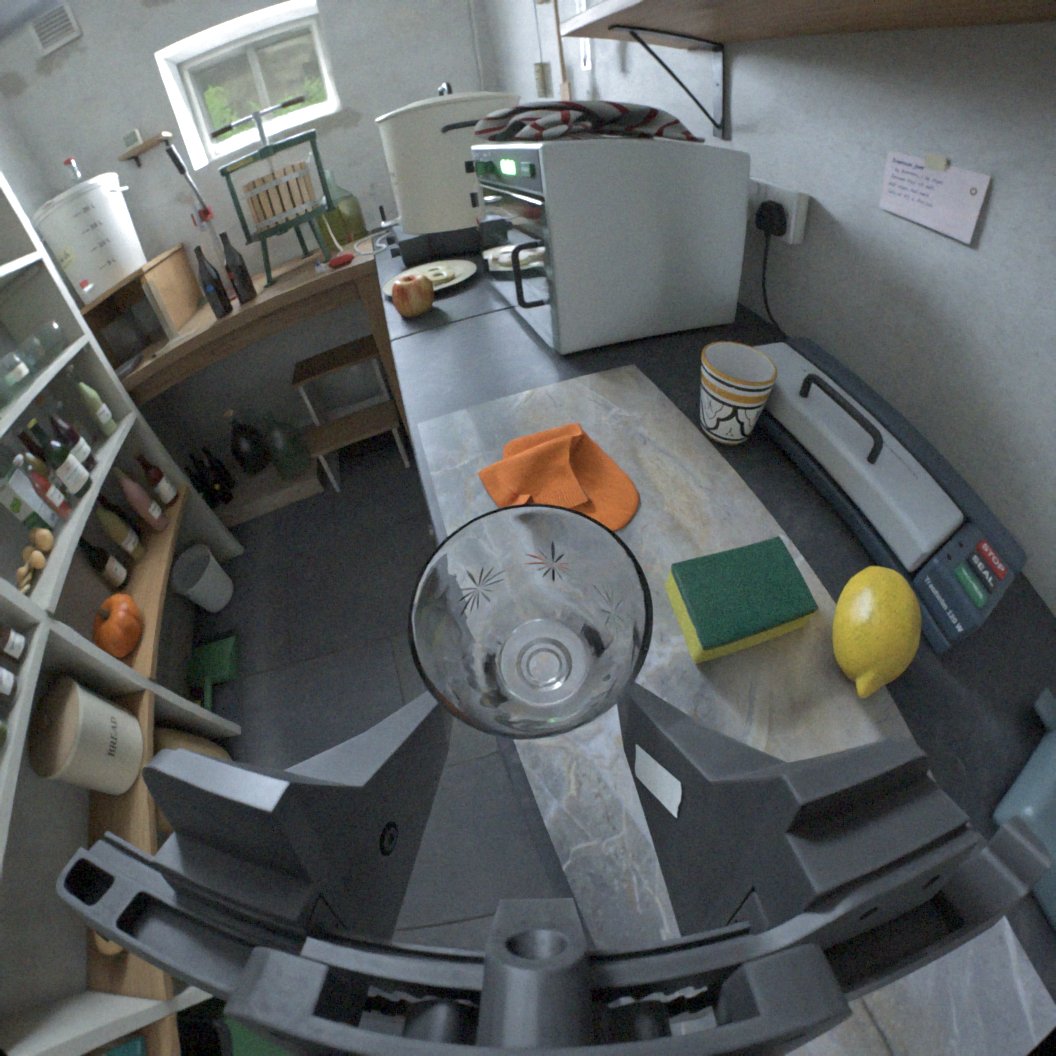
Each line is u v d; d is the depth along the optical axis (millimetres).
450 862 848
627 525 362
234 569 1540
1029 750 148
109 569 909
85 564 856
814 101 278
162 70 582
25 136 466
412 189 781
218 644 1313
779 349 414
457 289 757
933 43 124
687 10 224
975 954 81
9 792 268
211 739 1076
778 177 415
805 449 369
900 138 214
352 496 1715
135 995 272
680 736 76
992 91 110
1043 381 187
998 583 195
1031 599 225
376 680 1208
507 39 820
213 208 1059
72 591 769
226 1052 297
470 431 463
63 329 675
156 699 802
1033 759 136
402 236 892
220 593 1384
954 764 172
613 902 181
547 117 340
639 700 96
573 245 426
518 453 421
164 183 881
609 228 419
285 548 1580
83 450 745
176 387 1513
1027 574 243
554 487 388
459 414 485
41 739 441
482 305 688
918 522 248
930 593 234
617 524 361
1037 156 109
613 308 504
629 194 389
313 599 1415
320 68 905
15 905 241
